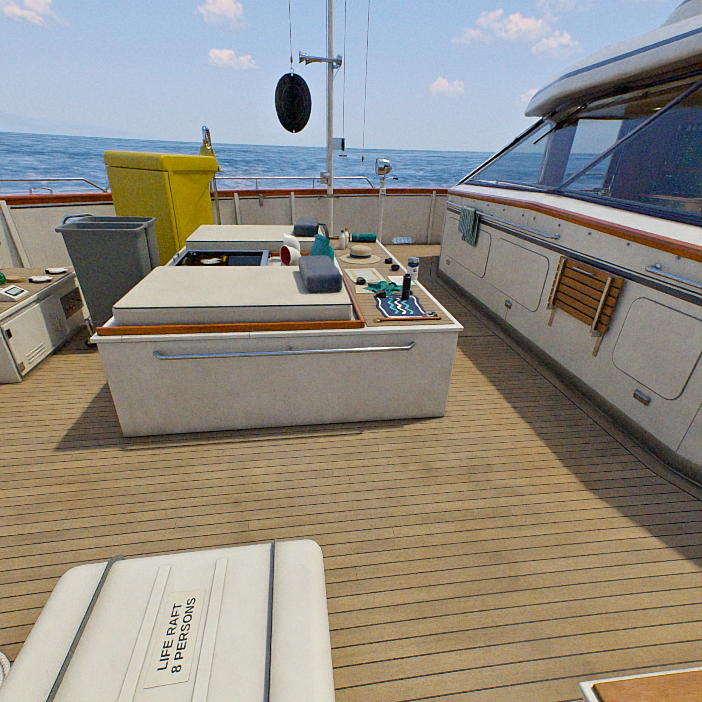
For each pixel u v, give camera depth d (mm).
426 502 1803
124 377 1979
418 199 6485
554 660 1270
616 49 3690
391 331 2052
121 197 4024
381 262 3246
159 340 1902
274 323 1974
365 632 1319
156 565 1112
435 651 1277
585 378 2589
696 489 1936
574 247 2645
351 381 2175
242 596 1042
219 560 1122
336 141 5479
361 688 1187
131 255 2805
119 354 1921
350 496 1820
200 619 991
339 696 1169
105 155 3909
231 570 1103
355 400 2237
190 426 2163
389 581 1472
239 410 2160
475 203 3999
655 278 2079
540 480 1949
